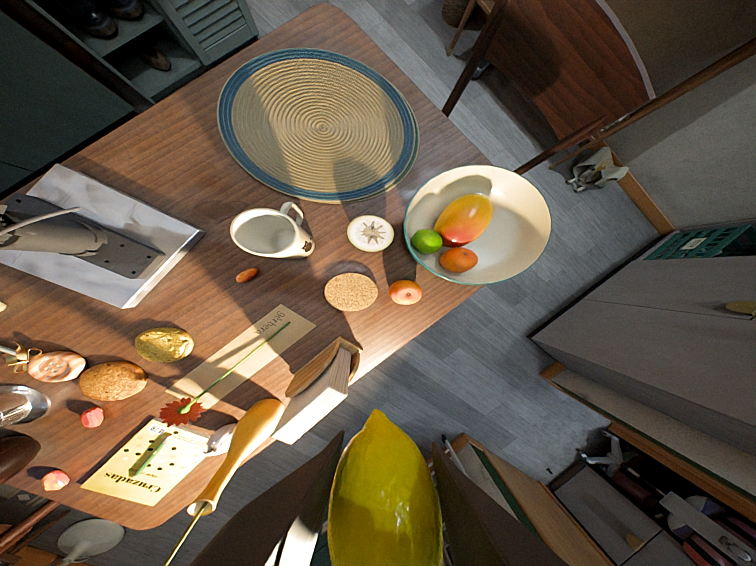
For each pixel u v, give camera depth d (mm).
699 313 769
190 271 278
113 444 291
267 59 254
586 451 1437
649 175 1093
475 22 988
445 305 338
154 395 290
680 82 797
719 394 575
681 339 735
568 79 337
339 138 278
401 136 288
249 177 274
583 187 1151
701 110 820
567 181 1145
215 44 784
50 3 625
